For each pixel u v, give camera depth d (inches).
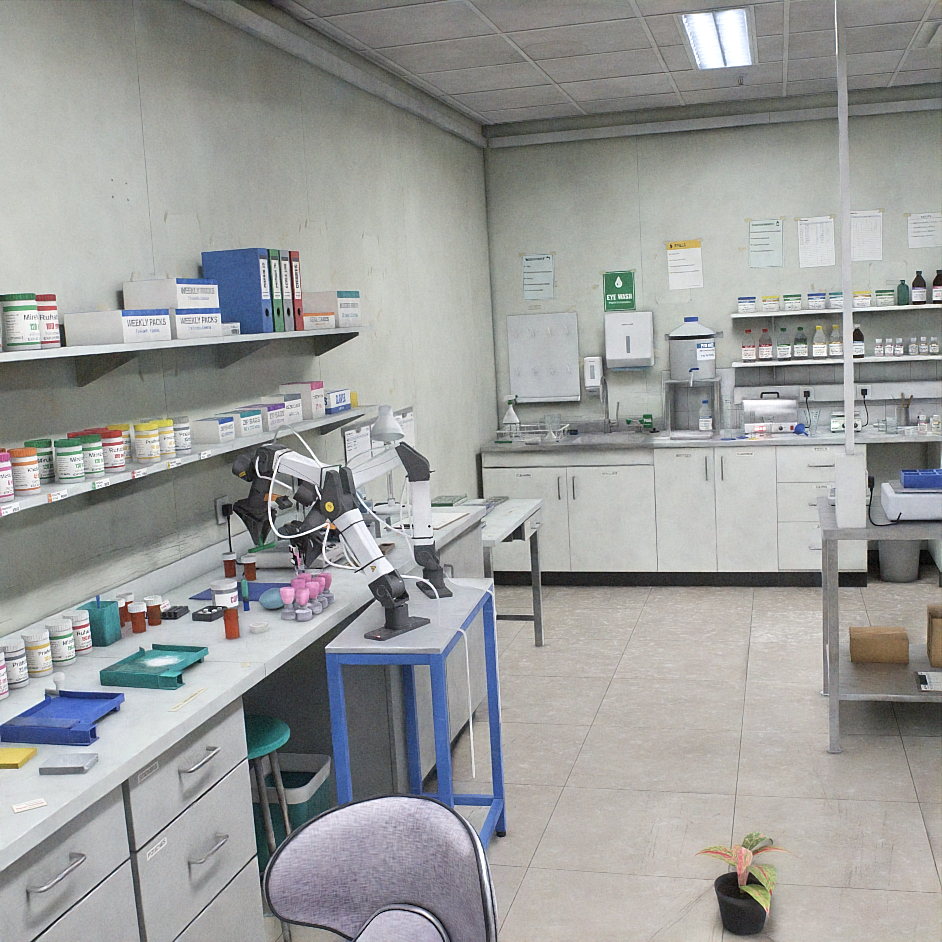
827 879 127.05
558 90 244.29
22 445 109.11
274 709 143.34
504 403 293.05
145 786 85.08
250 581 137.13
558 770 162.74
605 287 282.00
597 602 255.07
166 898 87.45
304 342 175.33
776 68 231.97
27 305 98.84
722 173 270.95
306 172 177.15
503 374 292.01
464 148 267.75
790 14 187.73
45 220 113.11
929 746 162.65
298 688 142.01
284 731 116.37
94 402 120.97
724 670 202.66
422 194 235.23
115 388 124.90
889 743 164.78
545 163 281.46
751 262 272.13
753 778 155.80
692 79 239.55
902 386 265.24
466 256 267.57
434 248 242.74
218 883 95.61
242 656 105.86
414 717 142.54
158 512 133.14
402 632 116.67
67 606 115.55
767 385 275.09
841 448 248.93
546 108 265.45
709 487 257.65
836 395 269.41
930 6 185.32
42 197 112.66
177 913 88.97
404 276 222.90
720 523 258.18
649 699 190.06
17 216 108.83
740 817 144.14
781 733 171.43
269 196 164.02
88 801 76.53
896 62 230.89
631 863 133.88
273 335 142.88
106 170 123.73
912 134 258.76
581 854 136.90
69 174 117.10
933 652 170.04
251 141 158.58
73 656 106.33
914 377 266.06
